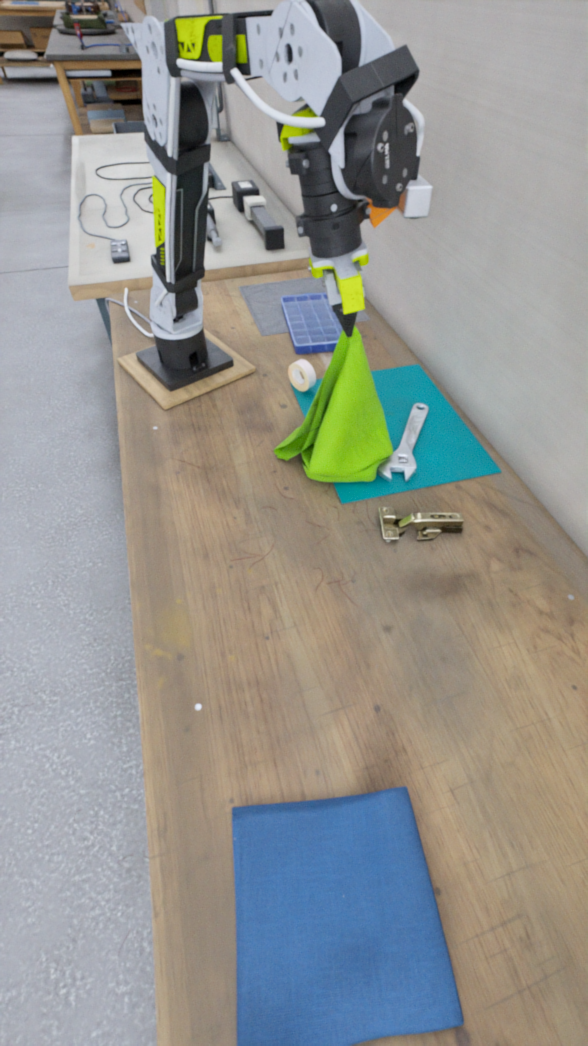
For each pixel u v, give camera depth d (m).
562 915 0.388
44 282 3.135
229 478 0.718
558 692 0.504
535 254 0.595
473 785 0.447
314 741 0.473
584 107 0.499
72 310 2.883
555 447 0.633
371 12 0.843
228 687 0.509
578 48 0.494
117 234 1.402
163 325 0.818
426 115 0.749
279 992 0.356
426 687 0.508
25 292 3.038
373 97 0.404
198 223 0.671
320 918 0.382
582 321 0.550
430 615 0.565
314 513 0.671
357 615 0.565
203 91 0.554
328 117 0.386
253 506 0.680
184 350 0.842
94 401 2.277
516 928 0.382
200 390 0.851
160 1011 0.355
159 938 0.379
